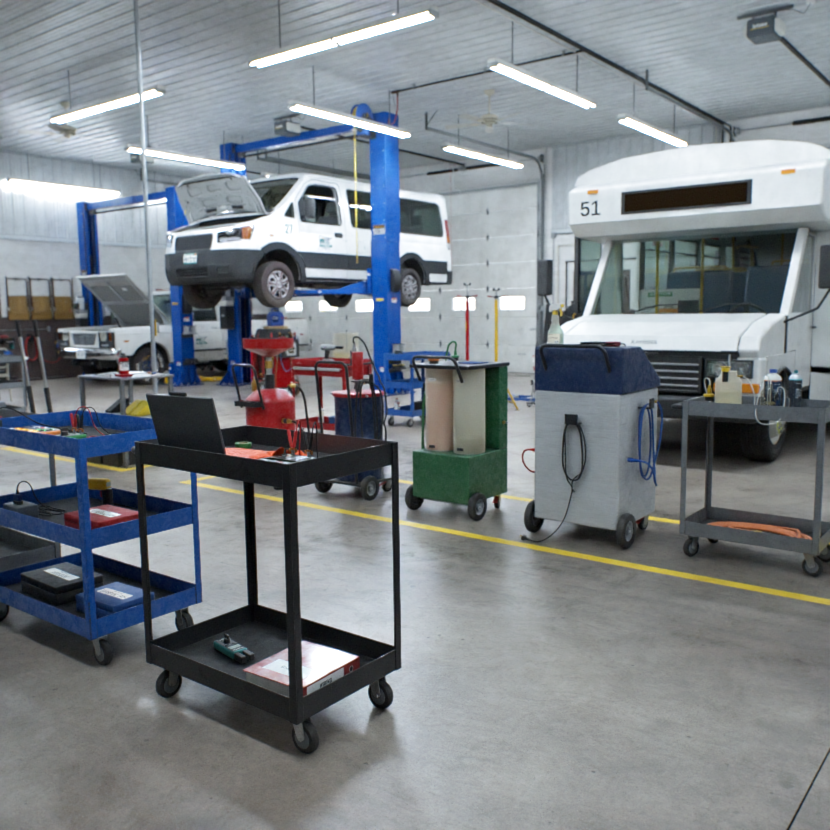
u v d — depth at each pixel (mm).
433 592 4010
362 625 3598
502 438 5617
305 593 4017
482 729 2692
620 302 9142
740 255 12745
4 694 2981
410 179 19183
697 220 7775
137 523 3267
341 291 13544
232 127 14886
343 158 17952
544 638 3433
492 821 2207
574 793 2330
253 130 15166
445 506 5774
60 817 2246
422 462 5539
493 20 9554
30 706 2887
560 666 3161
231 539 4994
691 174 7836
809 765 2459
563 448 4810
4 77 11615
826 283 6855
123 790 2371
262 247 12506
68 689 3015
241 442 3132
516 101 13219
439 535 5029
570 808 2260
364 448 2640
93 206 17101
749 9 9274
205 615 3740
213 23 9548
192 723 2754
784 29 9300
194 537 3486
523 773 2434
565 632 3494
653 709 2813
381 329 13519
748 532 4301
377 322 13556
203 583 4184
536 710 2816
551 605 3815
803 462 7255
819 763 2469
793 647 3313
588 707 2833
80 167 17985
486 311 18225
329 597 3957
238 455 2796
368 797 2323
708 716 2761
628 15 9424
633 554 4593
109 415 3817
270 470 2432
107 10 9110
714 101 13417
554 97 13044
